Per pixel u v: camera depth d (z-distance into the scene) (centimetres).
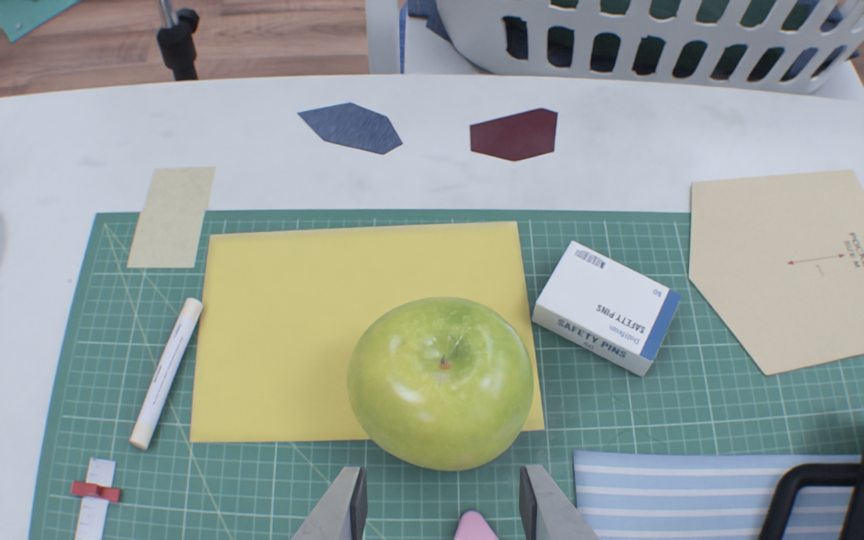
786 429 40.7
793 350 43.4
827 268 46.8
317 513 20.3
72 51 191.2
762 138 53.6
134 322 43.0
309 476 38.6
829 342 43.7
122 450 38.6
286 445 39.5
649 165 51.5
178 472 38.2
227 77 184.4
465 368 34.1
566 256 44.0
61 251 45.9
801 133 54.2
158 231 46.7
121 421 39.5
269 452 39.2
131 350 42.0
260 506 37.5
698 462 39.4
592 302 42.3
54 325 42.9
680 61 67.3
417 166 50.6
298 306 44.1
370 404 34.2
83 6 203.0
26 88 183.1
